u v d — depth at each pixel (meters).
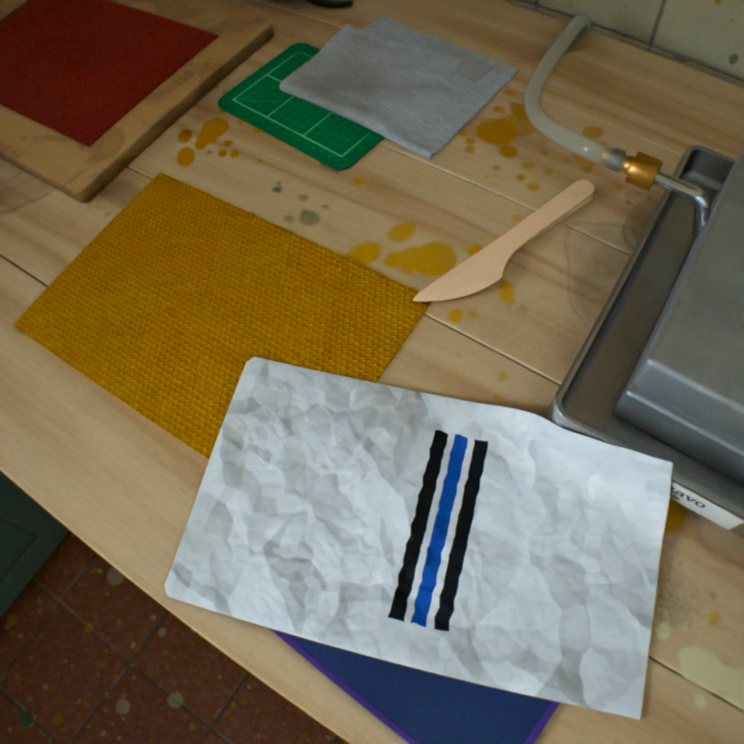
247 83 0.653
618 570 0.408
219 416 0.477
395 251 0.541
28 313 0.530
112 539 0.438
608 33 0.735
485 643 0.392
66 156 0.597
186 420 0.476
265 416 0.473
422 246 0.542
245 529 0.436
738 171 0.439
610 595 0.400
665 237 0.513
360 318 0.510
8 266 0.559
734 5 0.621
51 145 0.607
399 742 0.371
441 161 0.588
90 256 0.555
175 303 0.526
